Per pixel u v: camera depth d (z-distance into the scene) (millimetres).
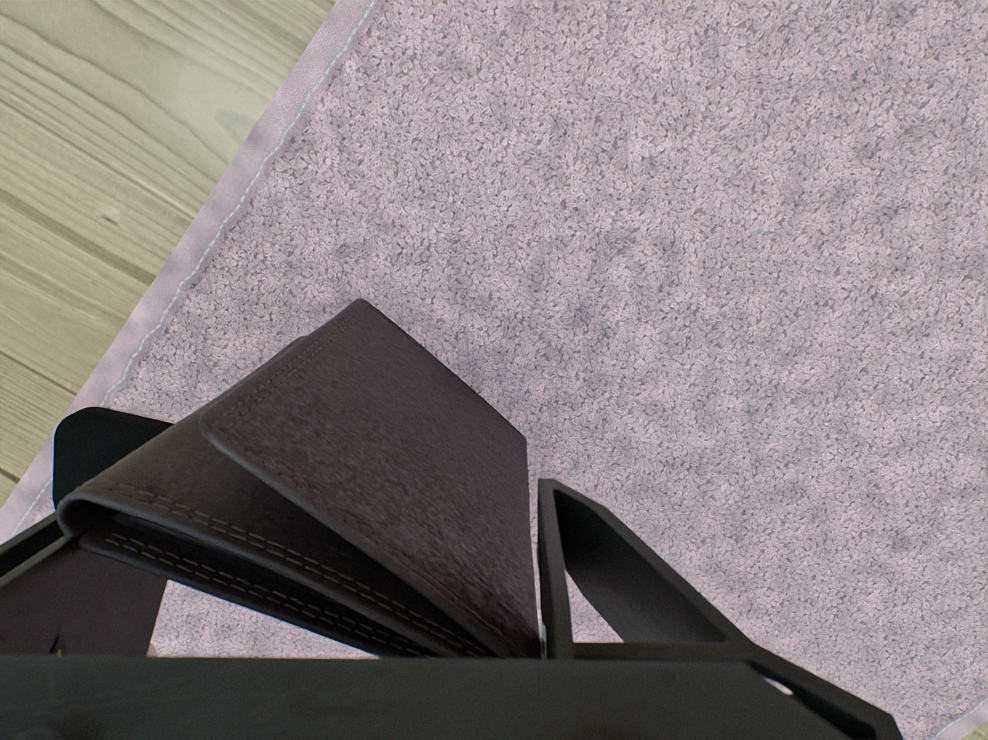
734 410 197
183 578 98
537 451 204
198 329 197
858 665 223
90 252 196
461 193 182
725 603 218
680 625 90
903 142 172
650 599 95
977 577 210
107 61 180
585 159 178
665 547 212
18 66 181
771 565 212
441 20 169
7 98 184
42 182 191
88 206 192
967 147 172
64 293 200
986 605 213
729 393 196
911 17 164
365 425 125
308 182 183
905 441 197
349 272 190
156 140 185
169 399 205
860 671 223
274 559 95
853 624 218
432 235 186
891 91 169
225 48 177
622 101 173
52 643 91
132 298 200
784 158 175
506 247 186
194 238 189
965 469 199
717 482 205
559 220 183
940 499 203
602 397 198
